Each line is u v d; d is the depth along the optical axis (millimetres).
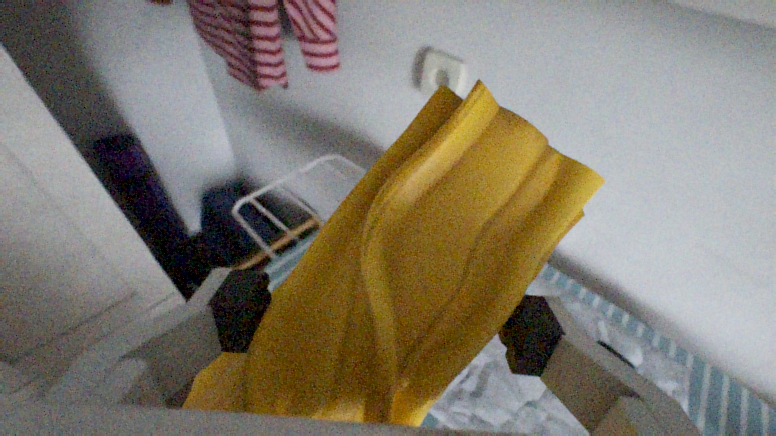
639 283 542
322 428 51
